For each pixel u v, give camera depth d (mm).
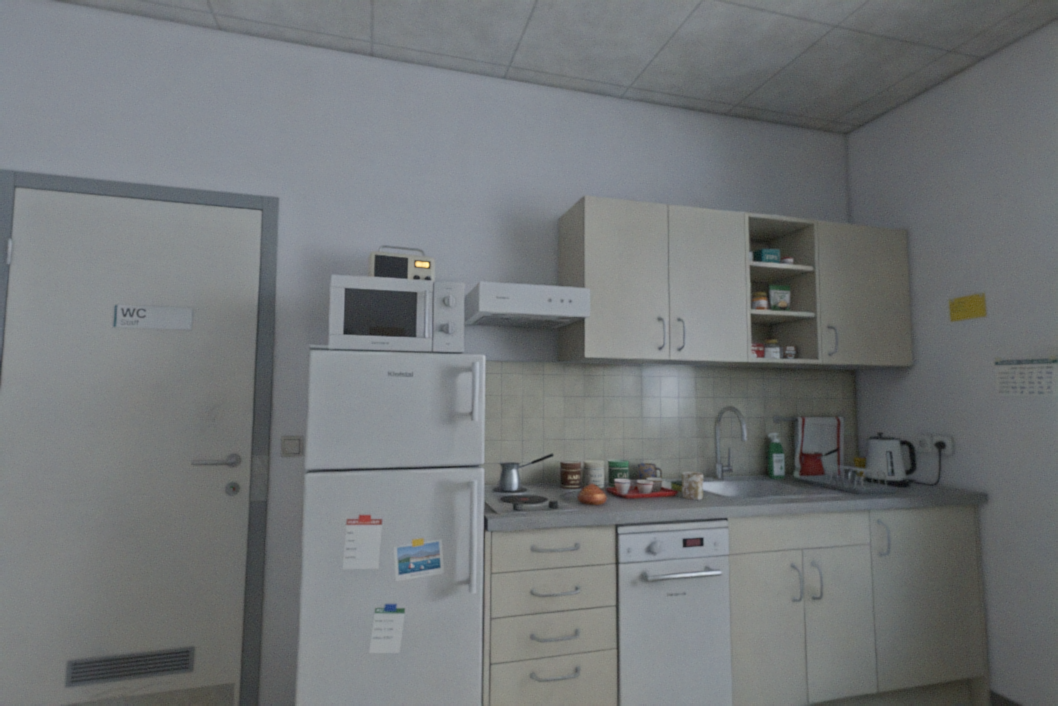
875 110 2787
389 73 2383
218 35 2208
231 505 2094
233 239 2162
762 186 2869
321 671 1569
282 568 2133
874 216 2858
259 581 2099
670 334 2287
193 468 2069
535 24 2154
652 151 2707
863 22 2140
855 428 2906
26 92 2020
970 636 2275
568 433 2476
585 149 2610
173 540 2035
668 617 1909
